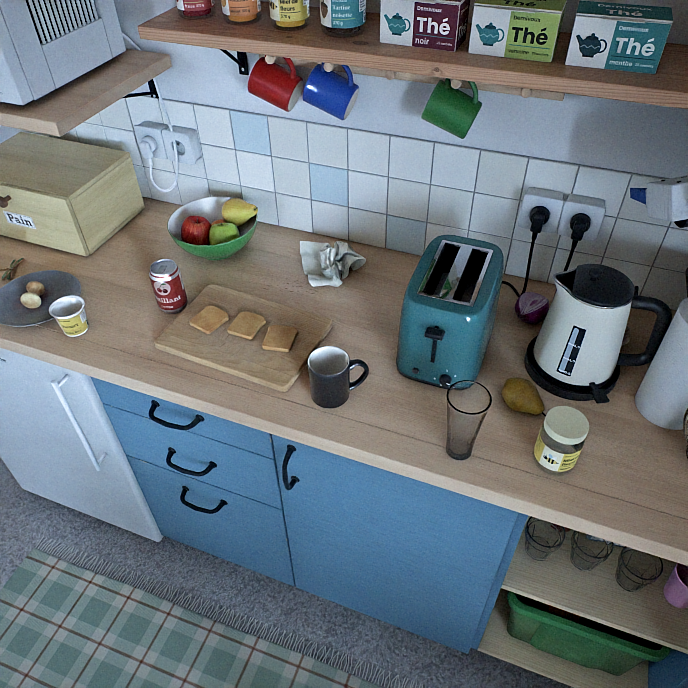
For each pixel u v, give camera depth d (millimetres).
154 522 1819
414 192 1393
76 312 1333
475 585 1325
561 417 1000
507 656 1564
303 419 1140
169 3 1319
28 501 2047
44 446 1705
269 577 1845
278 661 1667
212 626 1737
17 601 1797
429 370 1161
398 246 1511
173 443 1410
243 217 1490
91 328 1331
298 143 1421
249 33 1093
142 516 1783
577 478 1039
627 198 1222
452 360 1123
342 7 1032
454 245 1214
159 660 1673
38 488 1962
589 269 1067
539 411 1116
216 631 1727
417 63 990
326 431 1119
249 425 1171
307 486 1310
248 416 1151
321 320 1313
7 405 1611
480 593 1340
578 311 1063
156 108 1506
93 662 1672
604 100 1127
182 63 1405
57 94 1209
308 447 1205
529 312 1280
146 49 1416
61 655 1686
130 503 1750
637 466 1054
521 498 1012
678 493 1015
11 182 1459
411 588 1450
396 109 1287
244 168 1528
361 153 1378
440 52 1010
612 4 936
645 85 898
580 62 950
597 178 1218
